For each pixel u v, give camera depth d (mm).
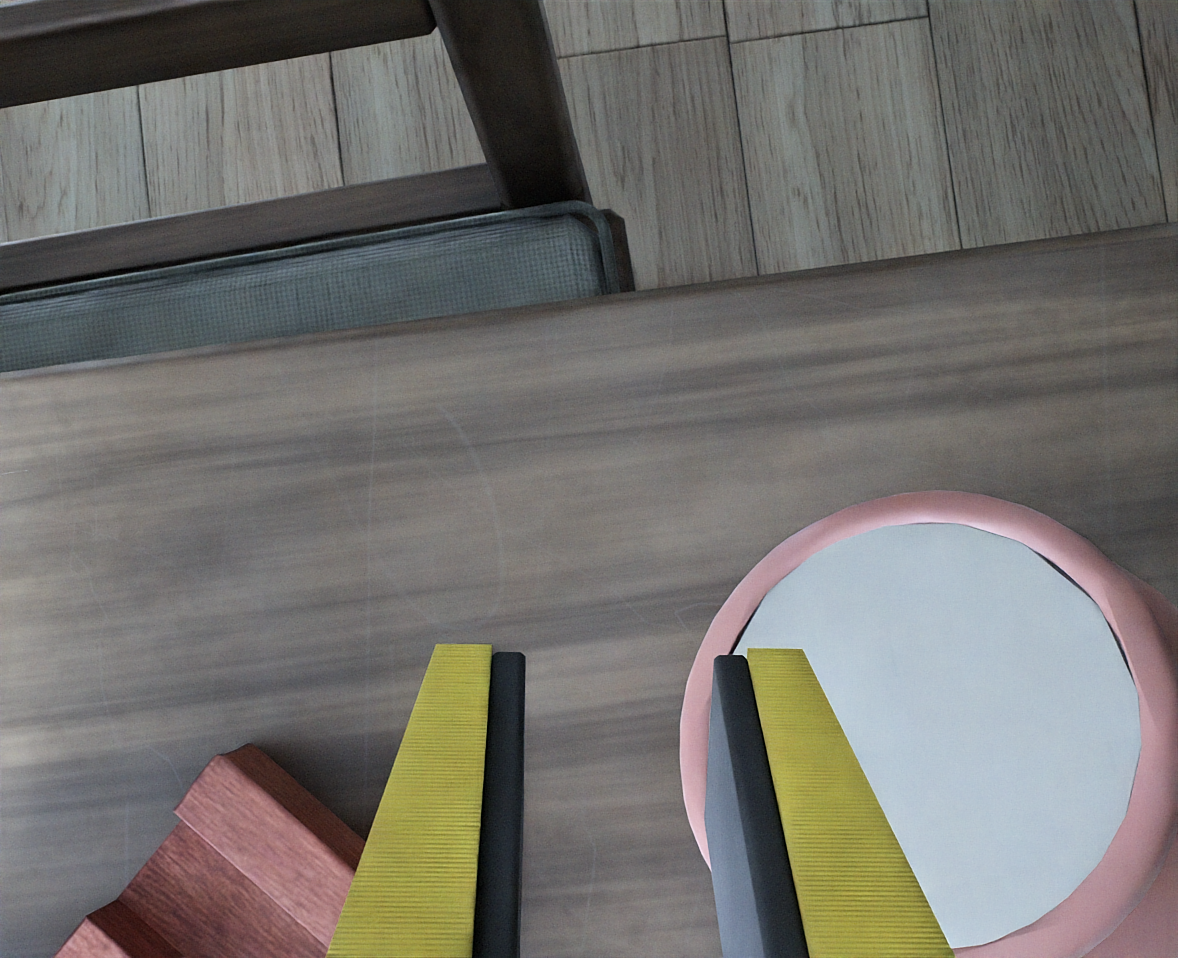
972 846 228
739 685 102
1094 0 1120
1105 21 1118
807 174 1122
